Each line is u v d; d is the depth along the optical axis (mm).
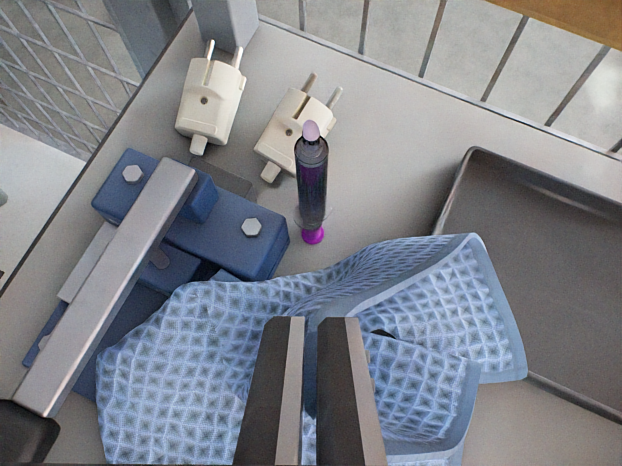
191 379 269
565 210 327
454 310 289
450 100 355
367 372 93
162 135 345
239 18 338
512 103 1259
